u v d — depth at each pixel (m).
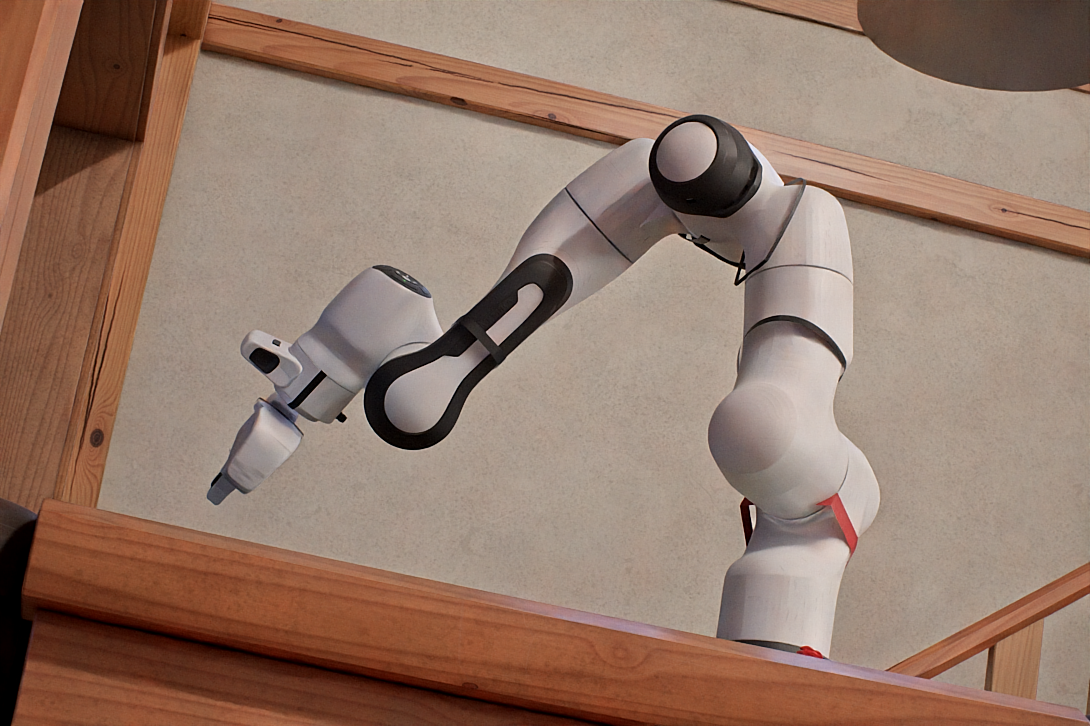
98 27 4.697
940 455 5.511
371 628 1.873
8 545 1.879
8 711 2.337
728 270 5.537
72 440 4.970
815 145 5.627
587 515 5.294
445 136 5.489
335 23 5.516
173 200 5.310
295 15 5.501
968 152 5.760
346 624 1.870
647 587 5.274
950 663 4.304
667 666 1.913
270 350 2.695
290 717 1.881
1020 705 1.974
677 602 5.278
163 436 5.149
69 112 5.089
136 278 5.145
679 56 5.673
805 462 2.385
